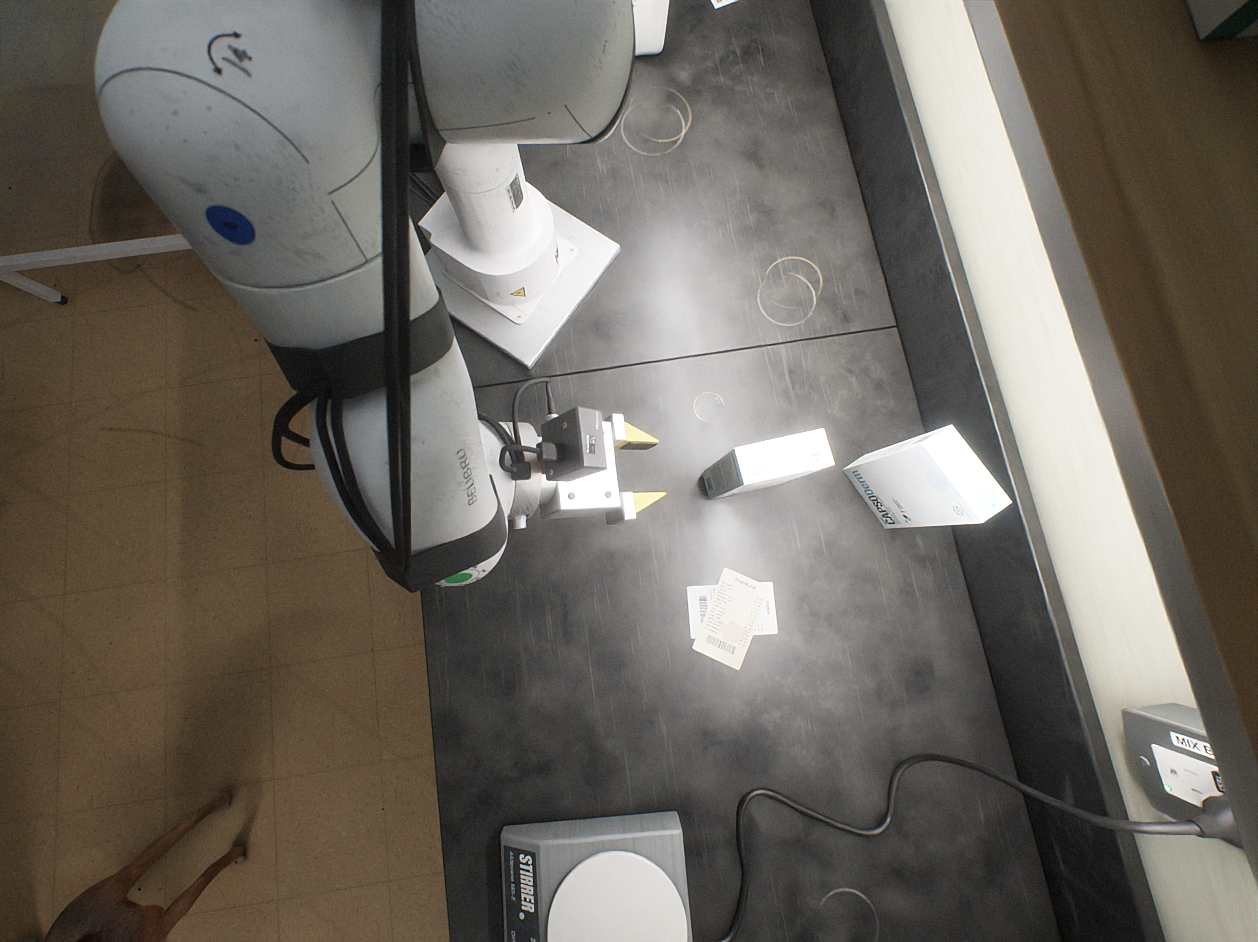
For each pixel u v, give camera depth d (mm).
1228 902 367
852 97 636
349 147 157
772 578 562
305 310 181
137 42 129
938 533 570
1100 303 178
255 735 1370
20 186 1664
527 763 529
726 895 508
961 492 427
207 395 1538
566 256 611
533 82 193
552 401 407
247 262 163
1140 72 172
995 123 462
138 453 1507
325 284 175
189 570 1447
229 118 134
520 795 524
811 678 543
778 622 554
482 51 184
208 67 131
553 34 182
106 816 1336
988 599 532
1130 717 380
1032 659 486
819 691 541
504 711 538
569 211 642
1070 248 198
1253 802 165
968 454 433
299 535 1463
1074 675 449
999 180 467
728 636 550
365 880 1308
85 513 1476
